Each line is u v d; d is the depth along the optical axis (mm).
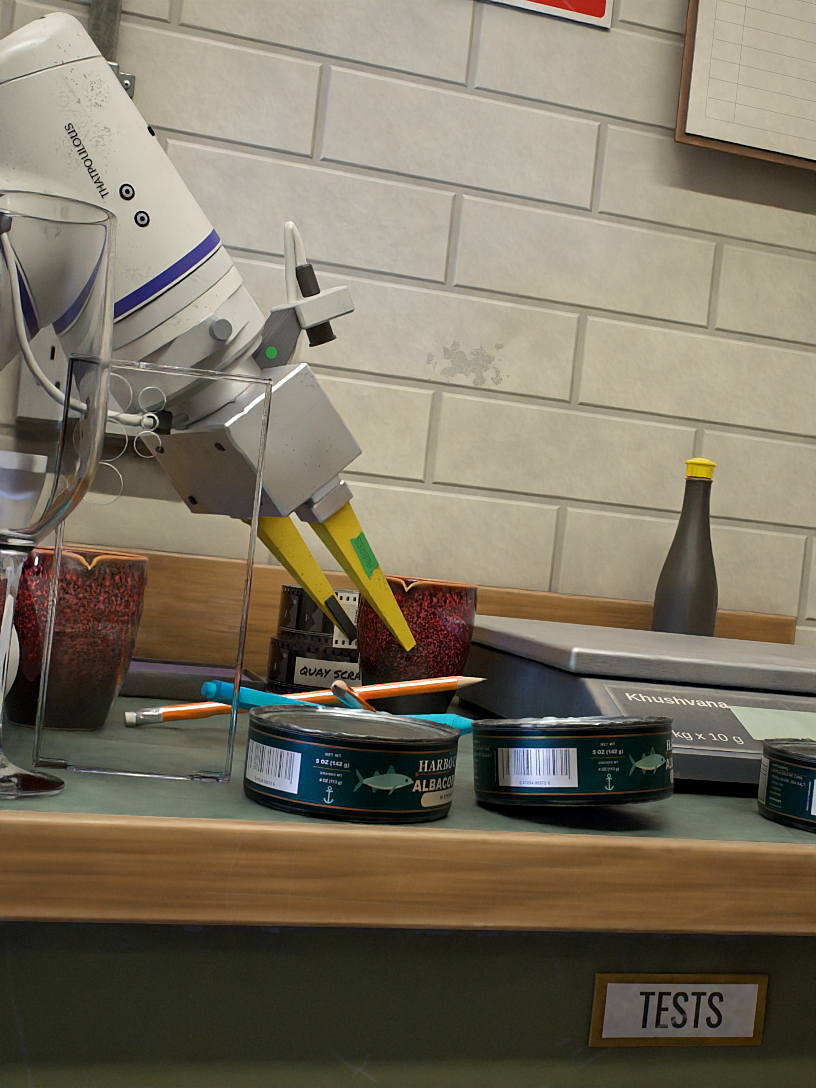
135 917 511
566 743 583
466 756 758
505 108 1119
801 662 845
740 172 1184
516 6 1116
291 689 946
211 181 1050
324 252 1078
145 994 537
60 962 527
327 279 1080
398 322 1098
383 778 550
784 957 622
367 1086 565
